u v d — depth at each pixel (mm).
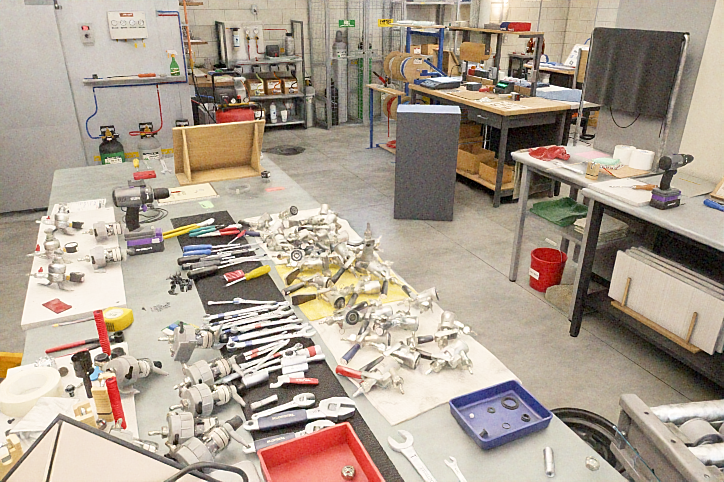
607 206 2756
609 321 3292
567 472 1101
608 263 3614
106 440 766
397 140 4504
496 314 3359
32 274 1710
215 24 7343
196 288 1781
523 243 4326
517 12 9322
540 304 3471
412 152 4531
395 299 1711
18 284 3680
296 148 6976
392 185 5633
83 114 4887
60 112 4724
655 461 1473
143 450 800
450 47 8530
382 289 1731
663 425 1420
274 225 2114
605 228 3164
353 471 1066
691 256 3002
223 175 2861
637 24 3124
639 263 2819
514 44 9541
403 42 7919
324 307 1673
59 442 701
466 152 5474
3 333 3149
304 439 1102
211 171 2925
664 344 2651
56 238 2098
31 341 1508
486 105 4897
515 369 2865
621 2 3195
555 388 2728
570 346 3056
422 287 3666
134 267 1919
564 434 1196
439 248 4233
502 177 5173
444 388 1330
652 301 2787
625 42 3073
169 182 2789
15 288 3630
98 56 4767
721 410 1524
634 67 3051
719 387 2740
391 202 5170
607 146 3460
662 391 2710
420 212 4742
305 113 7891
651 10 3032
